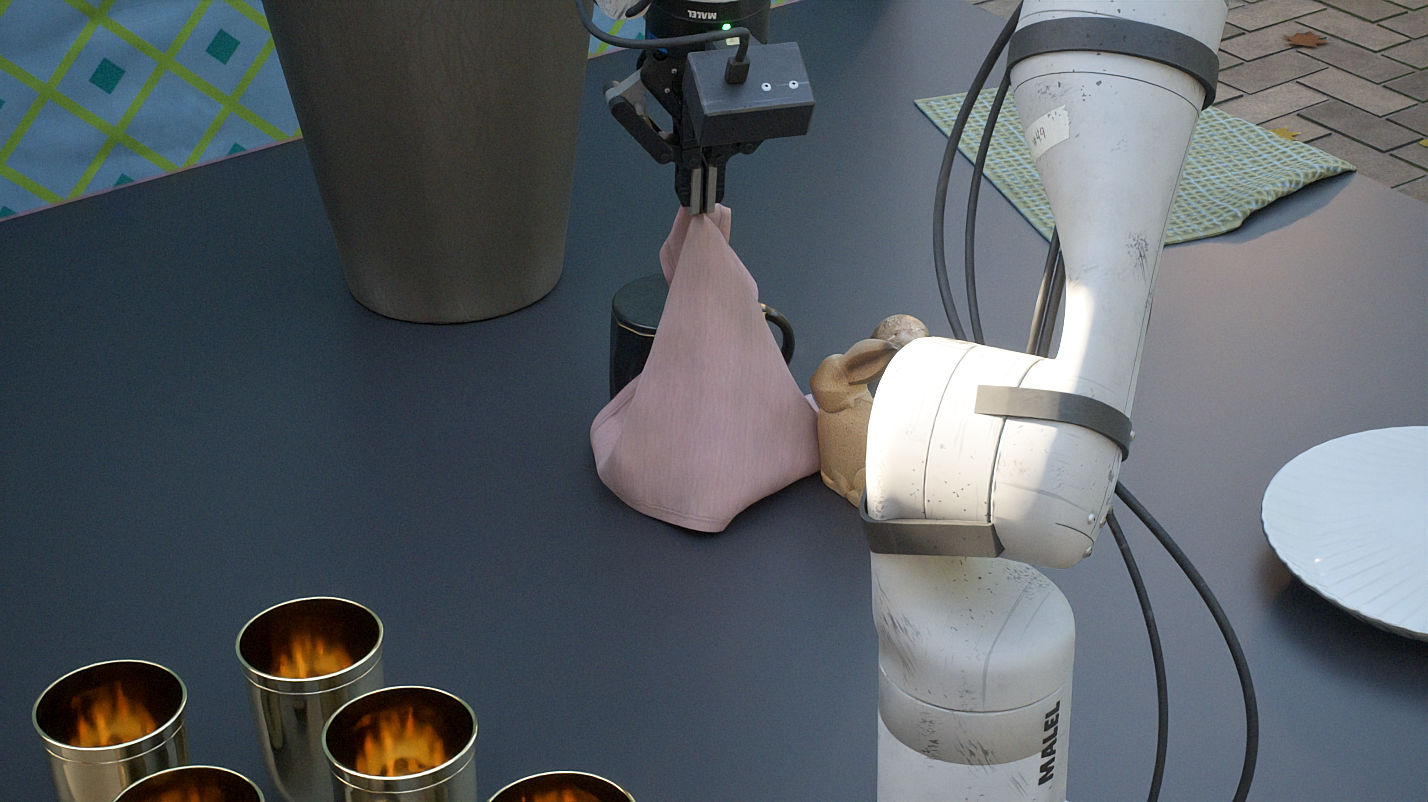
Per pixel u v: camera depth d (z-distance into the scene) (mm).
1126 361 1115
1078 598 1570
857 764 1431
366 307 1935
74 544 1652
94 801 1314
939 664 1150
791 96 1442
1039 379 1103
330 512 1679
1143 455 1717
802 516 1660
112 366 1862
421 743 1350
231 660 1534
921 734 1176
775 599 1577
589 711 1481
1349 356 1830
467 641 1545
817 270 1971
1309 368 1816
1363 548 1599
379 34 1774
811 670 1511
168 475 1725
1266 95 4359
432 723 1342
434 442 1755
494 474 1716
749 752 1443
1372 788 1402
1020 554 1112
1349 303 1902
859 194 2090
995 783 1179
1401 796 1395
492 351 1868
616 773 1429
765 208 2071
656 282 1713
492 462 1730
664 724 1468
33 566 1630
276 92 2185
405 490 1701
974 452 1095
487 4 1776
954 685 1153
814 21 2432
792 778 1422
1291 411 1764
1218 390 1792
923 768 1185
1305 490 1639
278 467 1731
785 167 2140
